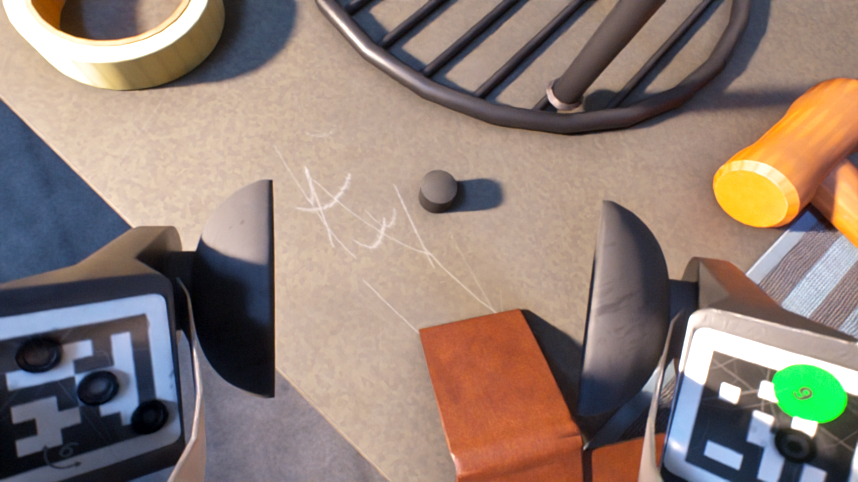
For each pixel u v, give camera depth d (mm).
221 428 849
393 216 254
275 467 840
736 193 264
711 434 55
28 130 973
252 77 269
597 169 280
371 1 297
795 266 272
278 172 253
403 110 275
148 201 239
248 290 69
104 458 52
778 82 319
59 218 927
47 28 235
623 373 72
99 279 52
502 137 278
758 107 310
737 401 53
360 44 273
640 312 71
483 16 305
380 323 235
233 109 261
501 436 192
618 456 201
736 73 317
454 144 273
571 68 246
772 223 257
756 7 339
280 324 229
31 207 926
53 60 241
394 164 264
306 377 223
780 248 275
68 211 933
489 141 276
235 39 276
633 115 282
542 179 273
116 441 53
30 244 905
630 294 70
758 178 248
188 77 264
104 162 243
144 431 54
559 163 278
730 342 54
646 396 238
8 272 885
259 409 866
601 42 217
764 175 245
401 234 251
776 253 273
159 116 255
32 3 239
